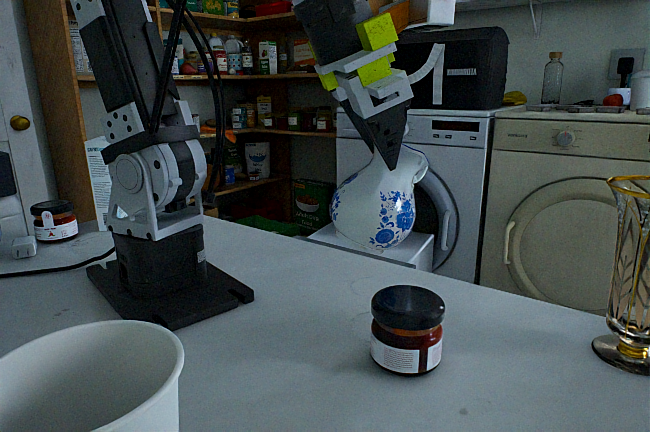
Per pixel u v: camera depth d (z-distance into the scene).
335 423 0.311
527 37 2.016
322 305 0.478
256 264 0.590
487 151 1.623
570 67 1.940
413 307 0.352
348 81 0.313
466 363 0.375
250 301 0.485
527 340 0.406
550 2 1.925
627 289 0.349
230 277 0.525
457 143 1.661
